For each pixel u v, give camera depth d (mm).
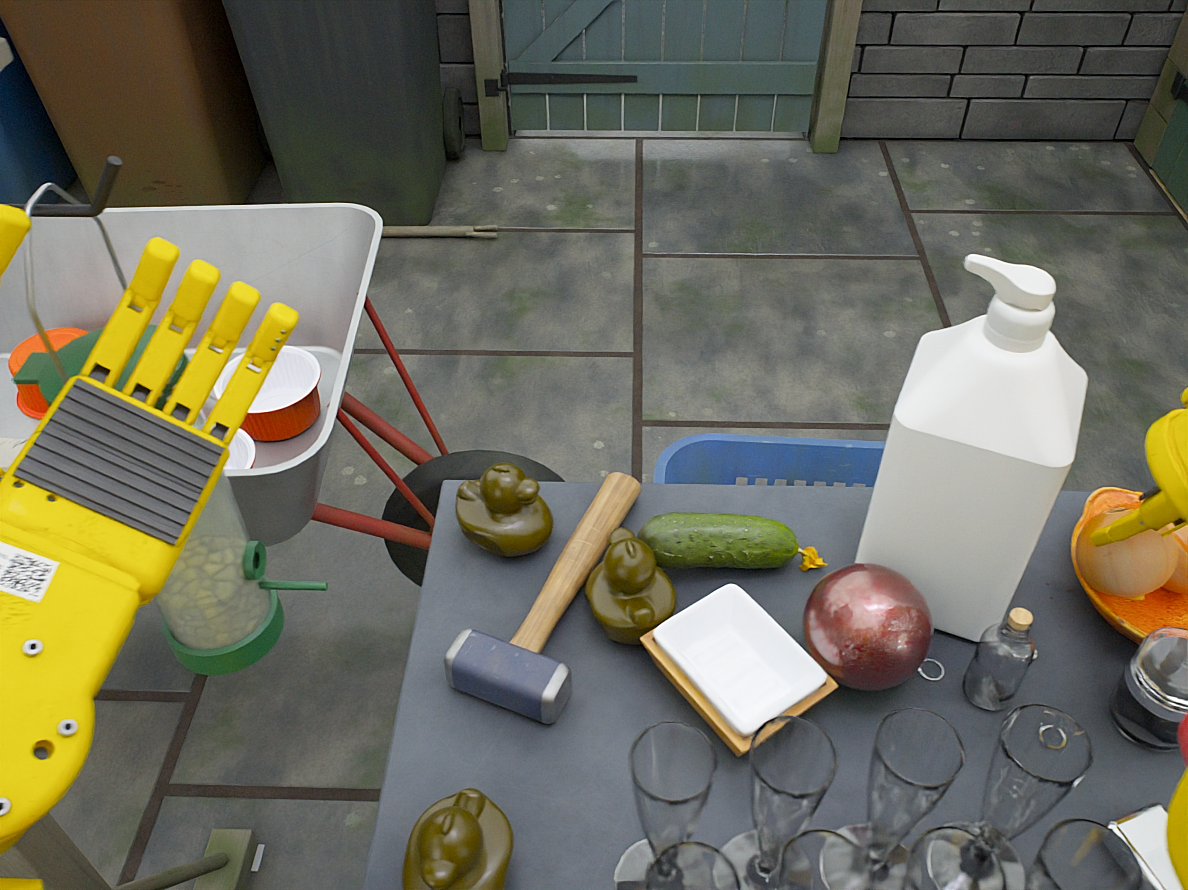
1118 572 800
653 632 805
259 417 1501
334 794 1560
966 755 765
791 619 858
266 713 1662
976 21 2829
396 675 1713
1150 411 2176
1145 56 2881
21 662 361
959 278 2544
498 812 694
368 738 1627
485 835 680
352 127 2514
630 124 3016
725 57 2866
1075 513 942
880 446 1716
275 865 1479
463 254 2646
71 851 999
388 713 1660
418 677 820
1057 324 2402
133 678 1714
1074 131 3044
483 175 2946
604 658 831
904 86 2969
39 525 427
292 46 2367
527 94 2962
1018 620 731
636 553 804
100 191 461
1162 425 535
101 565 398
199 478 474
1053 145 3044
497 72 2882
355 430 1377
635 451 2105
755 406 2201
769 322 2419
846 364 2302
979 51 2889
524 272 2583
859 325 2407
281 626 696
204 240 1631
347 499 2011
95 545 436
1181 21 2767
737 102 2974
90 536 437
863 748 770
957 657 829
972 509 742
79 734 361
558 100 2972
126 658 1743
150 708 1671
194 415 495
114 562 438
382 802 742
